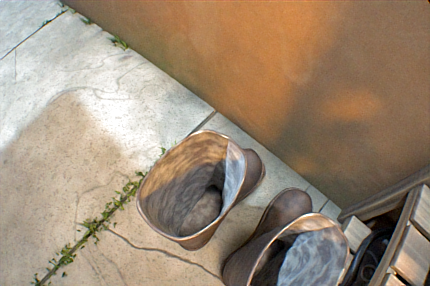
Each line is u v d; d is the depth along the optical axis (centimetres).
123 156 63.8
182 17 51.0
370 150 39.2
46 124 67.5
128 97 72.3
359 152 41.7
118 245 53.7
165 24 57.4
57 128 67.0
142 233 55.3
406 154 33.1
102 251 52.8
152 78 75.8
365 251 43.4
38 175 60.1
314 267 27.0
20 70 78.5
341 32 29.0
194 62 61.1
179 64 66.9
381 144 36.4
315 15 30.1
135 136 66.5
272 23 36.6
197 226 53.2
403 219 29.4
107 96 72.4
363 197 48.9
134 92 73.2
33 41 86.4
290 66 40.6
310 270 27.5
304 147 53.5
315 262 27.6
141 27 66.4
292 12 32.4
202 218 54.0
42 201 56.9
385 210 40.8
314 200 60.0
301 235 32.0
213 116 70.2
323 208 59.0
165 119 69.2
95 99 71.8
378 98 31.4
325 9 28.2
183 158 29.9
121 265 51.6
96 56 80.4
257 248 24.0
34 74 77.1
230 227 56.8
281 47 39.0
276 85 46.5
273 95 49.2
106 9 73.0
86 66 78.2
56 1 101.6
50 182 59.4
